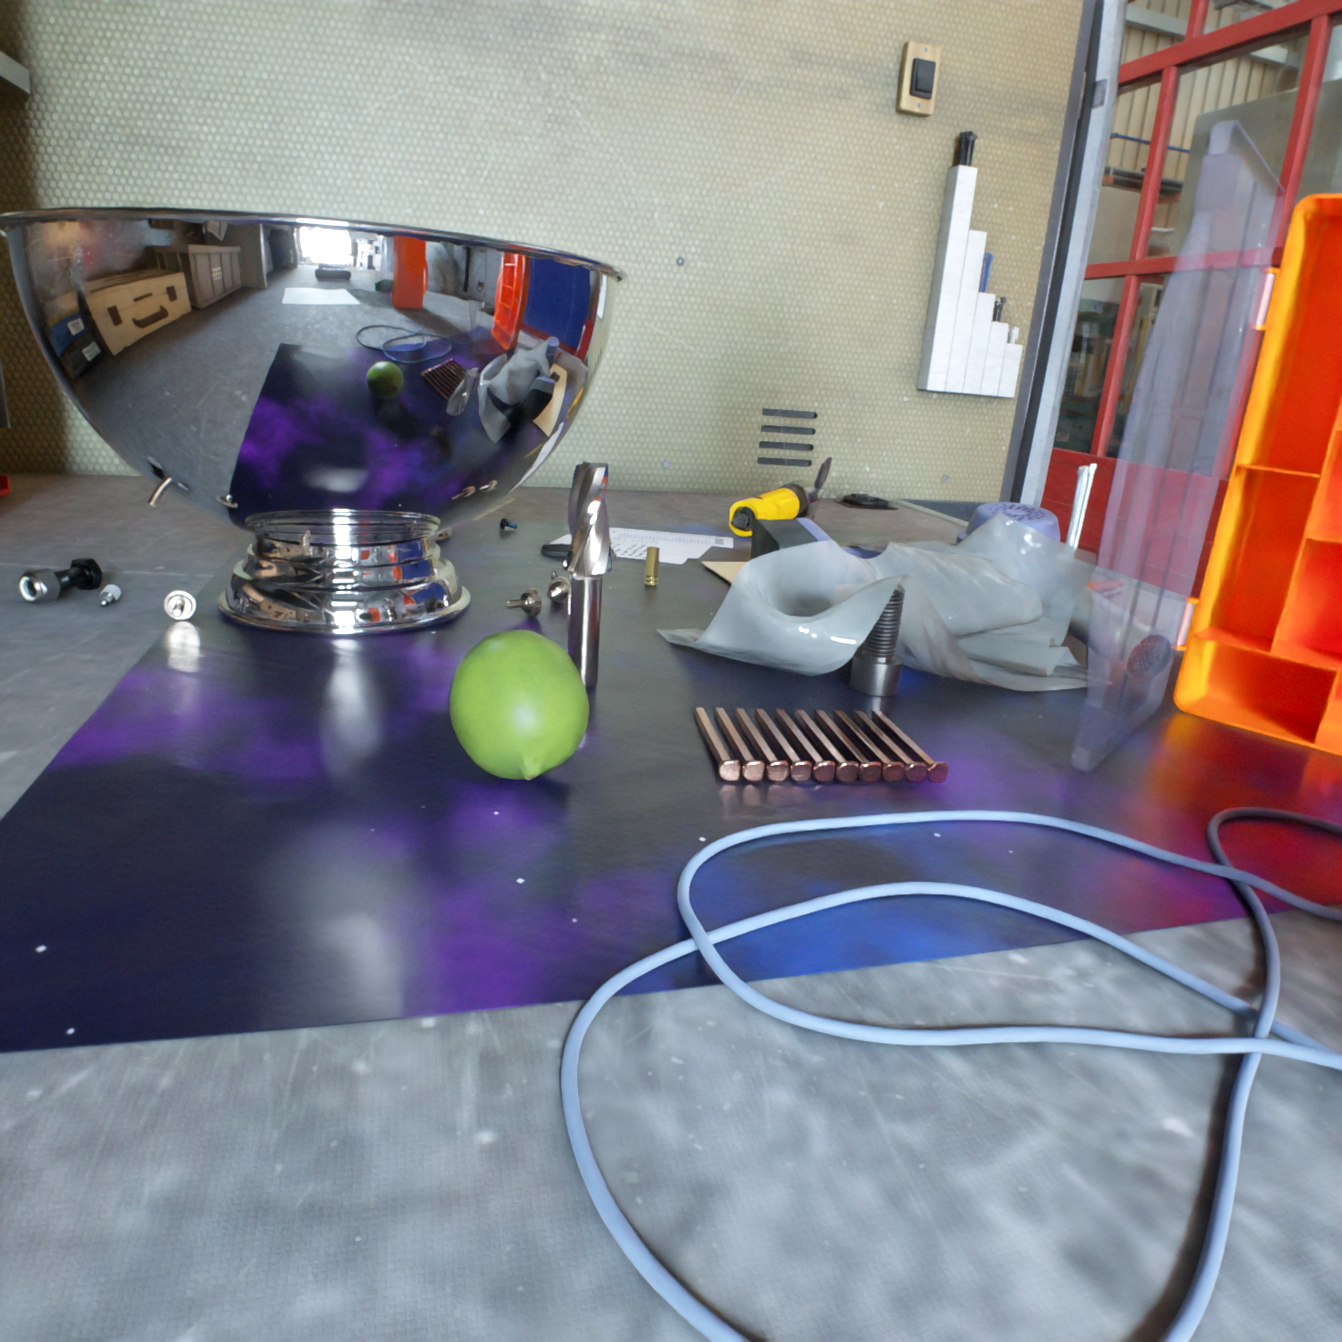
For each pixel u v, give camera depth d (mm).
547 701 370
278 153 1068
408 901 308
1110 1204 210
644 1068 244
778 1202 206
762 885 335
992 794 424
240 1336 166
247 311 420
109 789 364
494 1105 227
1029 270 1365
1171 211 9682
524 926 300
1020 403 1451
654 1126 225
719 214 1224
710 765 432
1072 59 1269
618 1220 194
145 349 433
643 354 1264
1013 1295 186
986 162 1291
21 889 294
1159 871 364
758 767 415
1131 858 373
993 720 519
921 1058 255
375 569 590
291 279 417
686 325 1265
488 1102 228
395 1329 171
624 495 1269
